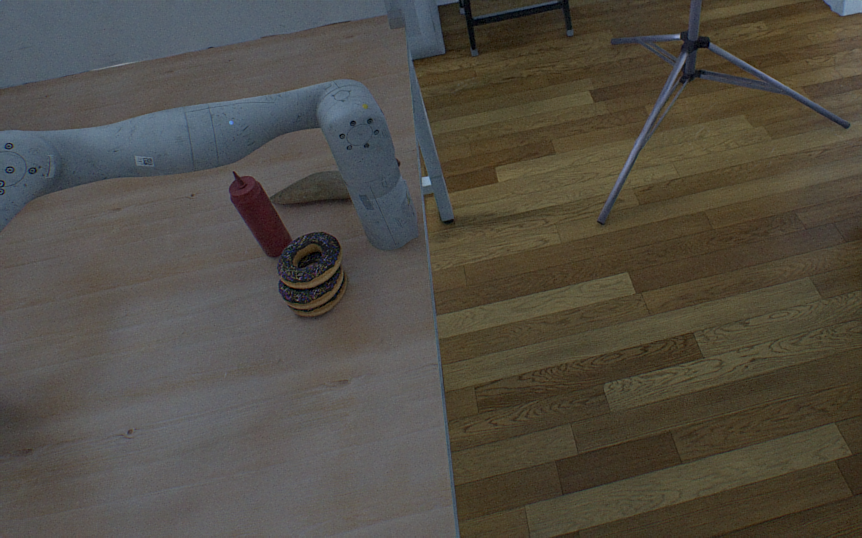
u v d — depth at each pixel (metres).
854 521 1.441
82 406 0.936
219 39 1.669
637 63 2.840
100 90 1.573
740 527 1.456
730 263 2.007
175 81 1.572
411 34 2.854
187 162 0.826
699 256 2.039
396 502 0.801
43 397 0.952
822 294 1.892
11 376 0.984
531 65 2.902
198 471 0.851
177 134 0.813
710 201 2.206
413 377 0.928
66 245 1.187
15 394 0.960
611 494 1.537
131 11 1.565
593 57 2.904
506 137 2.553
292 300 0.976
